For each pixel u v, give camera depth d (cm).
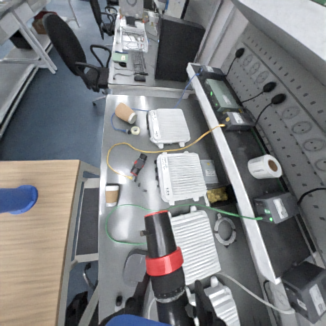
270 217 22.7
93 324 49.3
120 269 35.0
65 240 32.6
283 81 29.9
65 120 140.6
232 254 43.4
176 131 52.6
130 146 54.0
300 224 27.1
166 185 43.3
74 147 129.2
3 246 28.4
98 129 145.0
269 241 23.6
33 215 33.1
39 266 28.6
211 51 59.2
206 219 38.9
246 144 34.8
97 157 130.2
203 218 39.9
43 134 127.3
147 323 5.1
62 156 122.2
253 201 27.0
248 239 46.3
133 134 57.0
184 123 56.2
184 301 8.5
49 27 73.0
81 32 240.4
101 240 37.1
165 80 81.6
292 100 27.0
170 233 12.5
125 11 94.2
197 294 8.8
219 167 59.5
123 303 31.5
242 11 30.8
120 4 89.2
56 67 177.1
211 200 49.2
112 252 36.5
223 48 55.4
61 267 29.7
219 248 43.5
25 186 34.9
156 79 79.9
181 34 54.2
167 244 11.3
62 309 27.9
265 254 22.6
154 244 11.4
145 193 46.8
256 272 42.5
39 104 142.3
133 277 32.6
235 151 32.5
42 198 35.5
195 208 46.2
